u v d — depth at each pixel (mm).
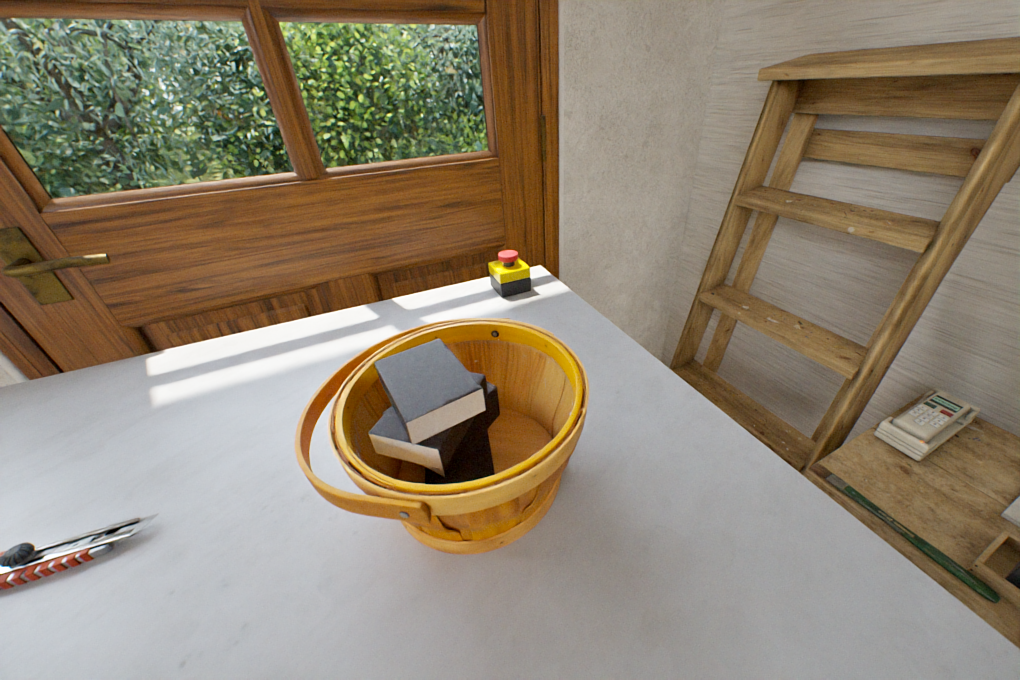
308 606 325
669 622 305
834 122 835
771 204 822
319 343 666
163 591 339
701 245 1245
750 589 322
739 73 988
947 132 689
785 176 902
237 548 369
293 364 617
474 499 271
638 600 319
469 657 291
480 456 401
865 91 728
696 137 1130
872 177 802
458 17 741
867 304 873
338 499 281
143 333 754
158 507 409
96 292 682
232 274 762
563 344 417
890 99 701
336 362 617
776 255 1031
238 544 372
